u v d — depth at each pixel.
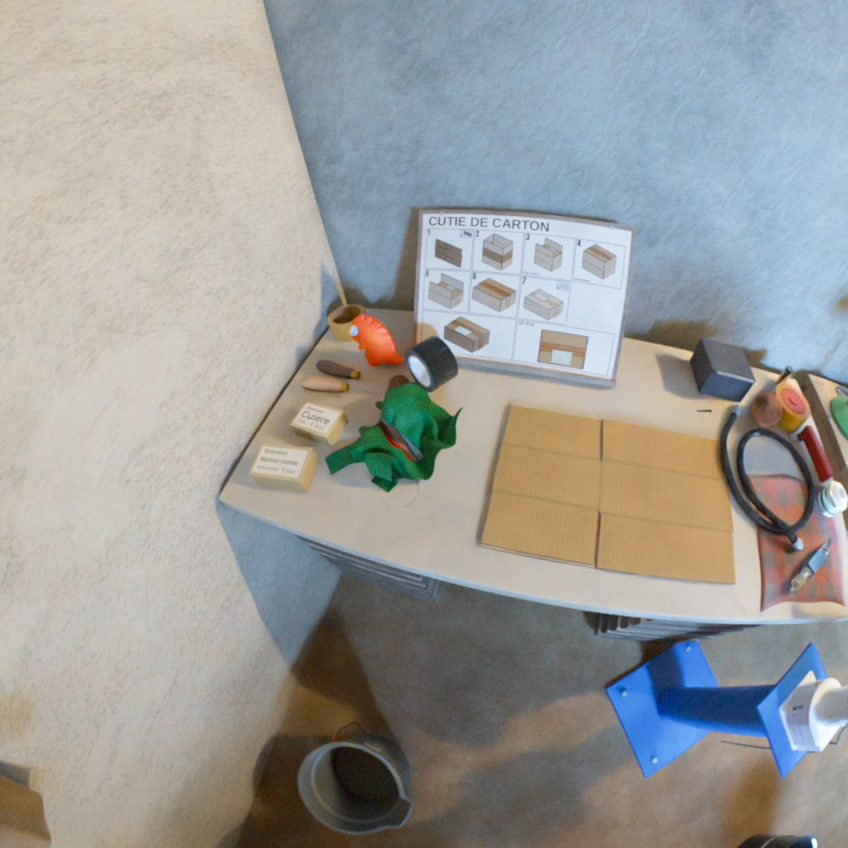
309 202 0.718
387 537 0.530
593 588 0.436
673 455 0.534
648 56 0.296
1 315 0.203
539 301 0.639
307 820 0.667
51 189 0.211
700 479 0.496
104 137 0.245
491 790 0.719
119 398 0.402
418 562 0.500
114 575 0.401
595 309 0.608
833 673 0.549
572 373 0.665
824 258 0.382
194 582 0.578
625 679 0.864
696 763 0.599
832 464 0.468
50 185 0.207
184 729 0.501
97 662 0.340
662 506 0.483
